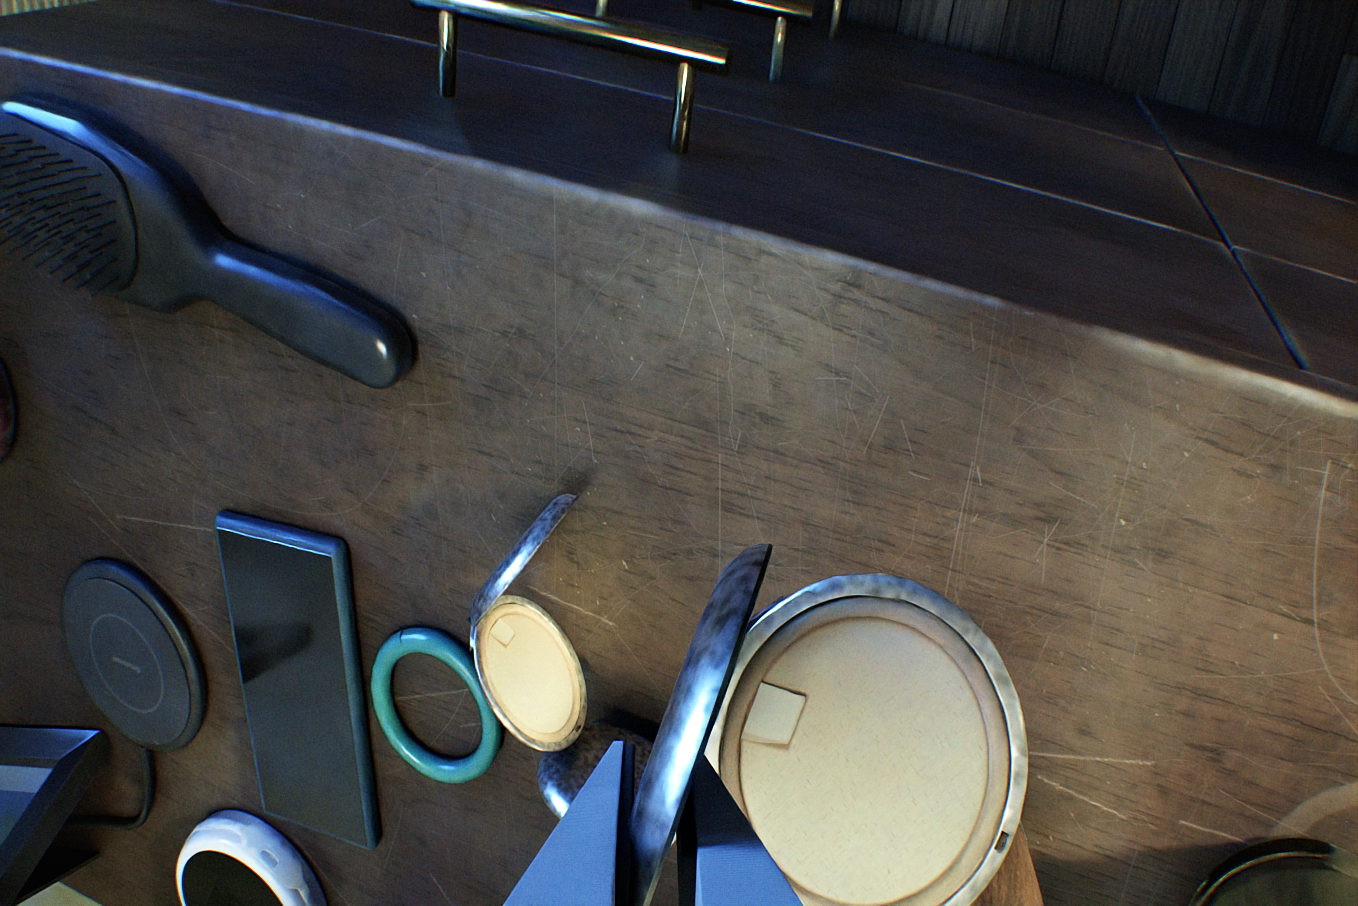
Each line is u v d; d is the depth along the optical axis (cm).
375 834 53.8
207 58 51.8
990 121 68.7
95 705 58.9
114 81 42.4
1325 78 98.7
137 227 42.6
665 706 45.2
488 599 38.5
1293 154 82.0
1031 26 106.0
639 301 38.6
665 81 62.4
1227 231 54.4
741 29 85.2
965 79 82.4
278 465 47.3
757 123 56.6
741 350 38.0
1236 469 33.8
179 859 58.0
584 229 38.2
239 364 45.9
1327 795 37.0
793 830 19.1
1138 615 36.8
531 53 63.6
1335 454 32.6
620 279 38.5
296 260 42.8
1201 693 37.1
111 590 53.1
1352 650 34.7
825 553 40.0
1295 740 36.6
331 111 41.3
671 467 40.8
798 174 48.9
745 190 45.2
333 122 40.1
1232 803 38.3
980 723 18.3
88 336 48.3
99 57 44.0
